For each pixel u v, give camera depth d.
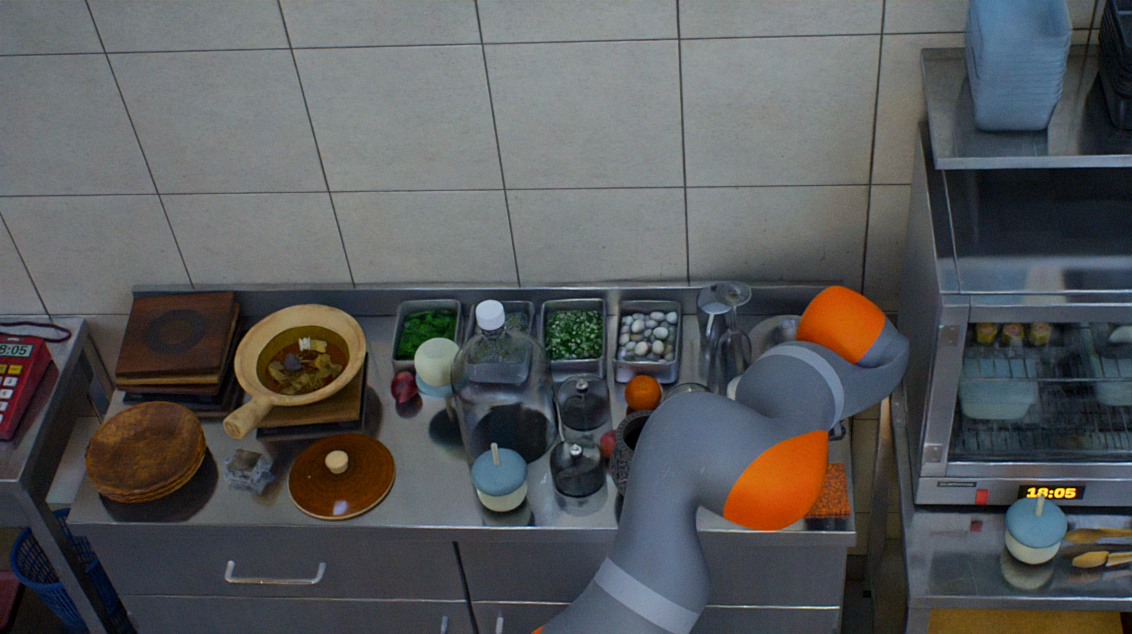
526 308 2.737
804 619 2.597
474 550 2.523
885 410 2.867
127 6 2.376
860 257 2.646
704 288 2.655
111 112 2.537
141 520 2.527
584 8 2.313
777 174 2.523
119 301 2.875
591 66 2.392
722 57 2.360
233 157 2.588
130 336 2.718
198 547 2.579
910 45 2.317
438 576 2.587
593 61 2.384
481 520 2.468
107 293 2.861
